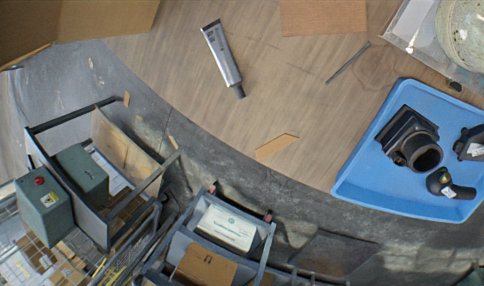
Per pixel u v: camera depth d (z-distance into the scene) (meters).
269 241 0.920
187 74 0.389
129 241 0.632
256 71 0.391
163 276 0.623
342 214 1.244
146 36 0.391
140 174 1.018
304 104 0.390
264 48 0.393
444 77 0.393
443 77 0.393
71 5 0.191
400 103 0.387
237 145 0.385
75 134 1.226
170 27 0.392
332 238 1.158
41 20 0.137
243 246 0.859
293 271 1.169
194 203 0.923
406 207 0.351
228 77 0.361
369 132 0.362
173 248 0.717
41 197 0.315
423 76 0.393
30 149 0.452
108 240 0.454
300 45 0.394
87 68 1.259
